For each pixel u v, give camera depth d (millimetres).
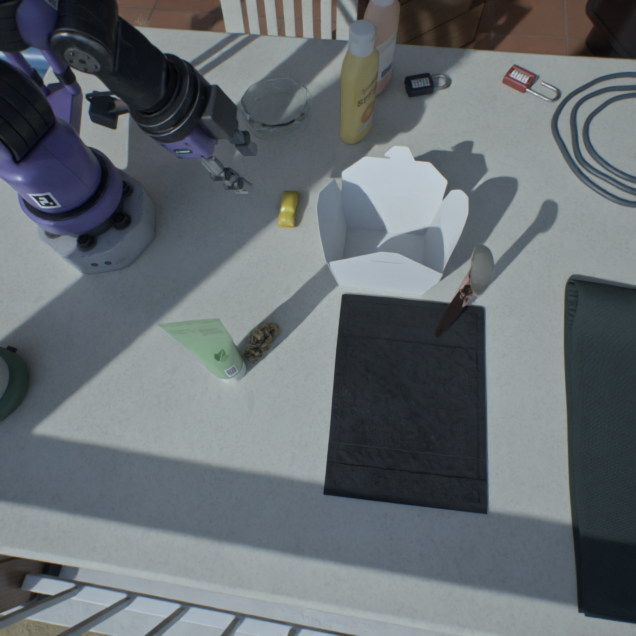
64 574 957
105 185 507
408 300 547
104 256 544
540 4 1797
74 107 579
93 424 508
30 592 887
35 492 482
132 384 524
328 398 510
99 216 508
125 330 550
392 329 534
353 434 490
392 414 496
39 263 590
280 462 485
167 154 652
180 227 603
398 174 504
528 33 1738
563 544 446
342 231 562
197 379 523
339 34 1023
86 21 265
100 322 555
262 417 504
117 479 484
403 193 526
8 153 408
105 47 275
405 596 434
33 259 593
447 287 556
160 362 533
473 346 522
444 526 456
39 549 461
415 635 894
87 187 487
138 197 567
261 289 564
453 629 424
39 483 485
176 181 633
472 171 621
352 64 530
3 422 512
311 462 484
